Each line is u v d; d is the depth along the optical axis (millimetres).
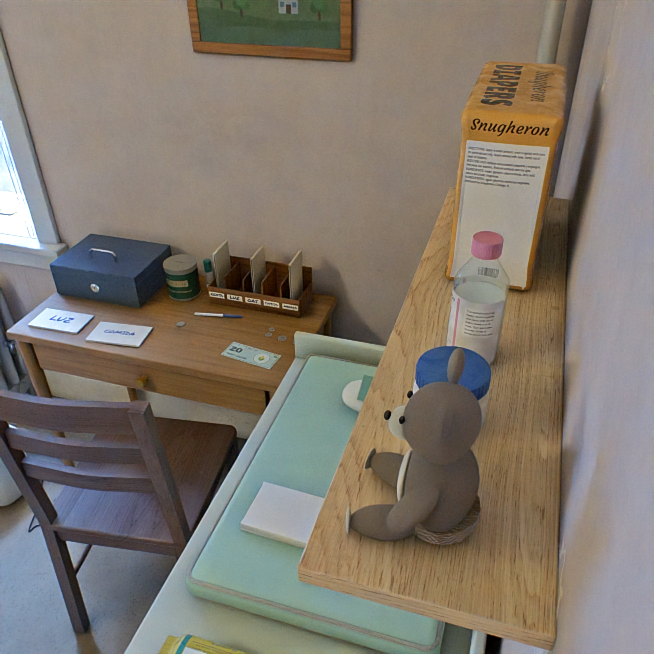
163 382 1823
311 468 1197
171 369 1760
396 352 744
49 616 1957
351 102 1686
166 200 2043
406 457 524
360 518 524
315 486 1162
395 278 1946
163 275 2077
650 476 290
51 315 1943
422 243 1852
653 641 246
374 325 2068
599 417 444
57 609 1976
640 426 324
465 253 839
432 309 816
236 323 1906
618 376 402
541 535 536
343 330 2118
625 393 373
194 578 1016
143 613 1961
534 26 1461
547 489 576
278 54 1654
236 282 2019
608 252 533
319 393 1370
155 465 1416
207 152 1900
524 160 748
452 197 1096
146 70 1813
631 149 505
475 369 616
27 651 1870
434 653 922
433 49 1553
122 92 1875
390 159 1741
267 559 1039
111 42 1798
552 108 737
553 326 782
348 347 1486
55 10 1795
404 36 1556
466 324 684
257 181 1904
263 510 1099
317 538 537
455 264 852
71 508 1723
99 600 1998
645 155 440
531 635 471
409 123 1670
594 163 767
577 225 849
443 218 1030
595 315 546
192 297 2011
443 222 1018
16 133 2050
